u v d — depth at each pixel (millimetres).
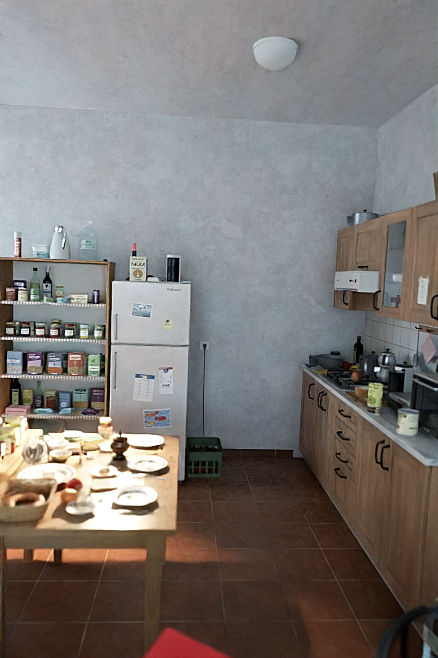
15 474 2266
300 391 4704
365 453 3008
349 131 4503
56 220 4399
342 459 3448
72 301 4182
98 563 2879
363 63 3209
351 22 2714
